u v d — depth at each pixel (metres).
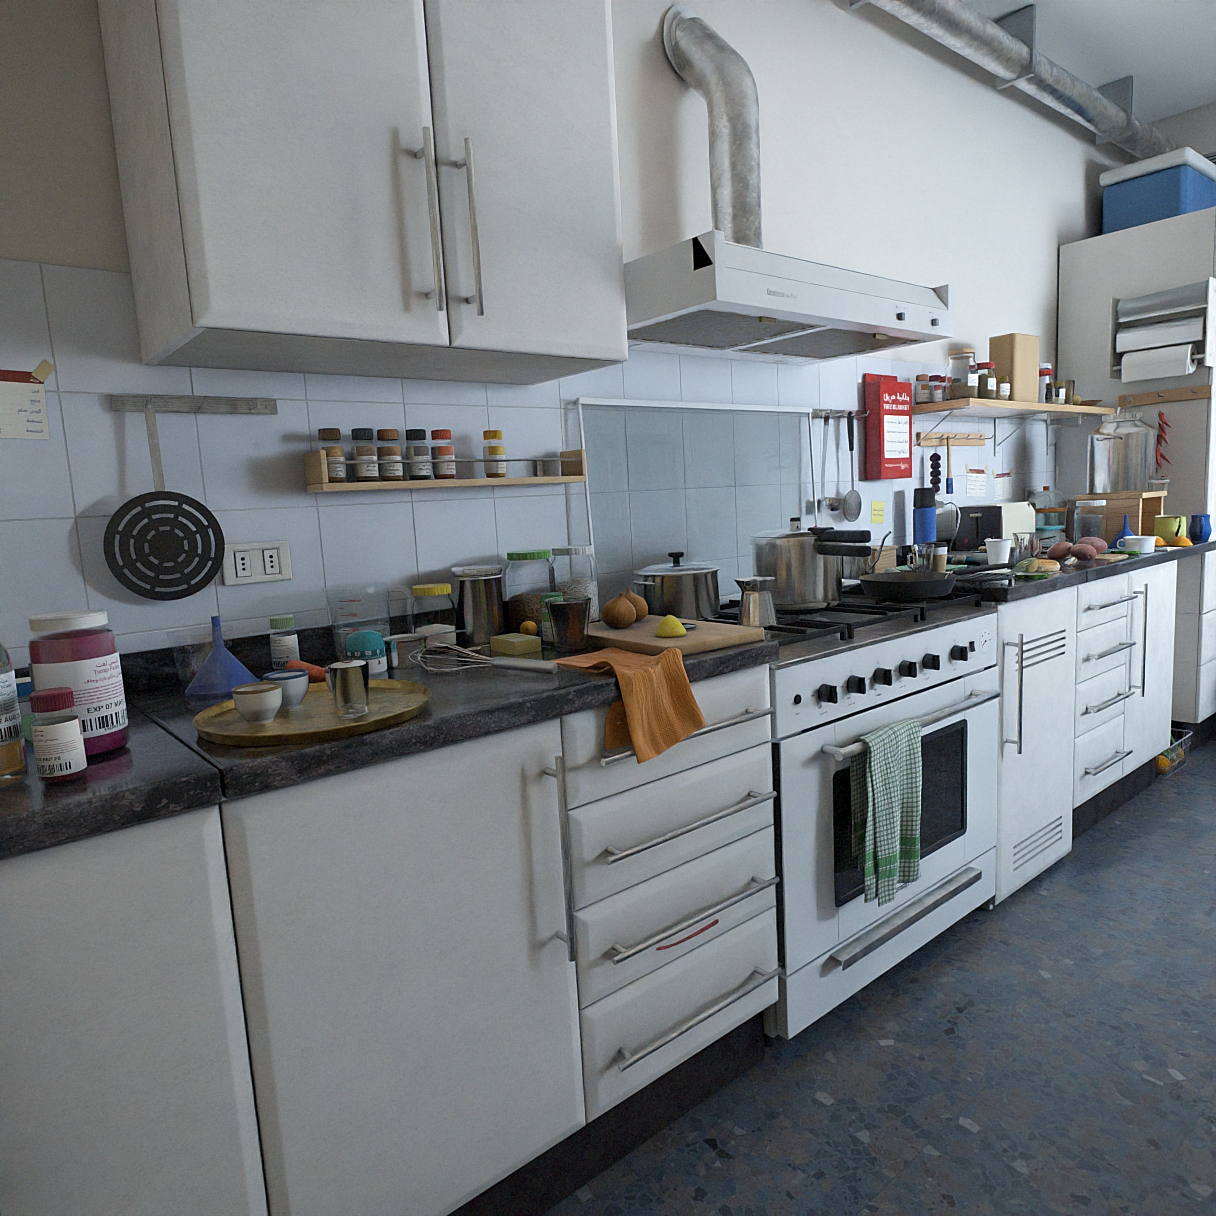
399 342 1.361
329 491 1.590
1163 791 3.110
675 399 2.218
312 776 1.029
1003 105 3.217
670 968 1.492
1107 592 2.639
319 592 1.646
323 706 1.226
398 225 1.331
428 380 1.763
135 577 1.410
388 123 1.309
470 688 1.313
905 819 1.824
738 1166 1.485
